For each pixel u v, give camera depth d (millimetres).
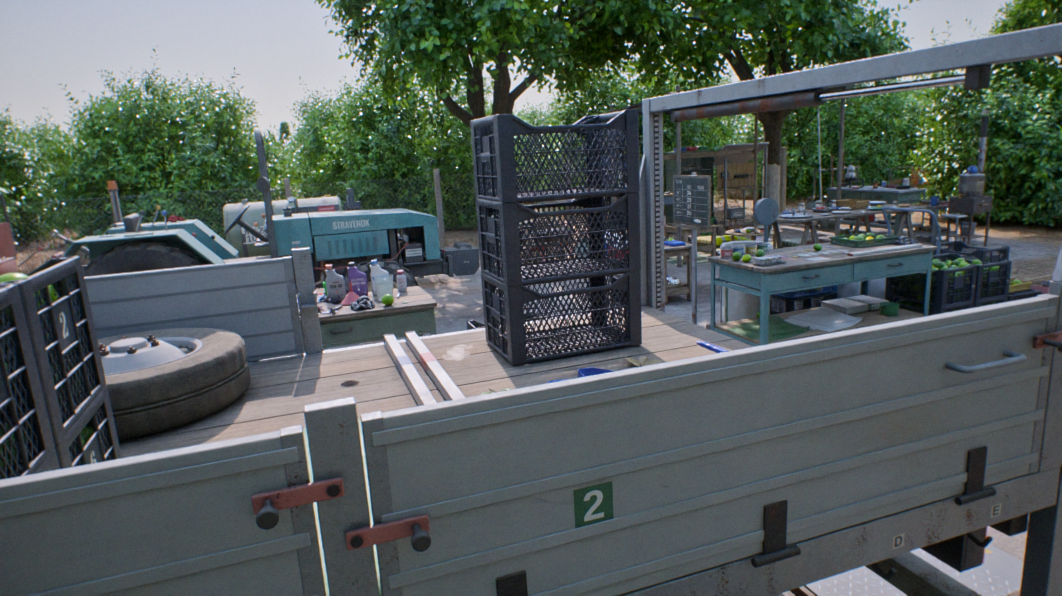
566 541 1096
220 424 2043
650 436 1118
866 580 2475
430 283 8987
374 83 11307
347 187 14032
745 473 1204
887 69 1830
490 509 1041
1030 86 11374
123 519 862
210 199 13111
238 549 916
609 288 2501
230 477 897
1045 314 1396
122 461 859
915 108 18947
